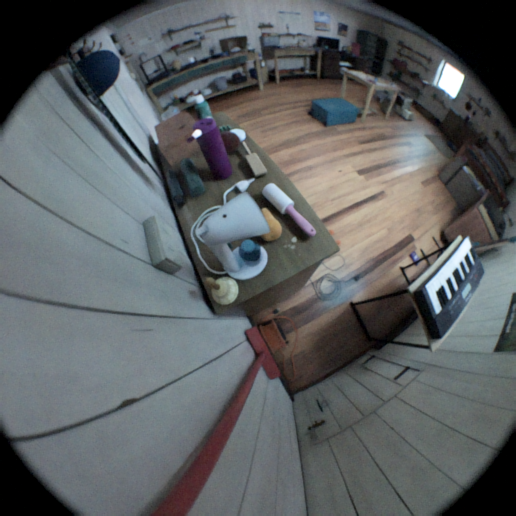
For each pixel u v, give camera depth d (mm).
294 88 2007
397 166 1480
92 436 67
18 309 53
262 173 600
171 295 367
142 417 135
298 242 564
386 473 211
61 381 72
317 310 1282
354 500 175
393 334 1086
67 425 51
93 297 157
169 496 61
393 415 436
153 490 69
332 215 1423
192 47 1101
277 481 250
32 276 77
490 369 187
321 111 1544
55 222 118
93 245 185
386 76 1842
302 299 1311
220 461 184
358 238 1359
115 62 119
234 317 855
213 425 240
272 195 557
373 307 1235
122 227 275
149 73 1253
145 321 240
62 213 130
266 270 556
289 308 1308
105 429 84
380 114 1731
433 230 1288
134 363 175
